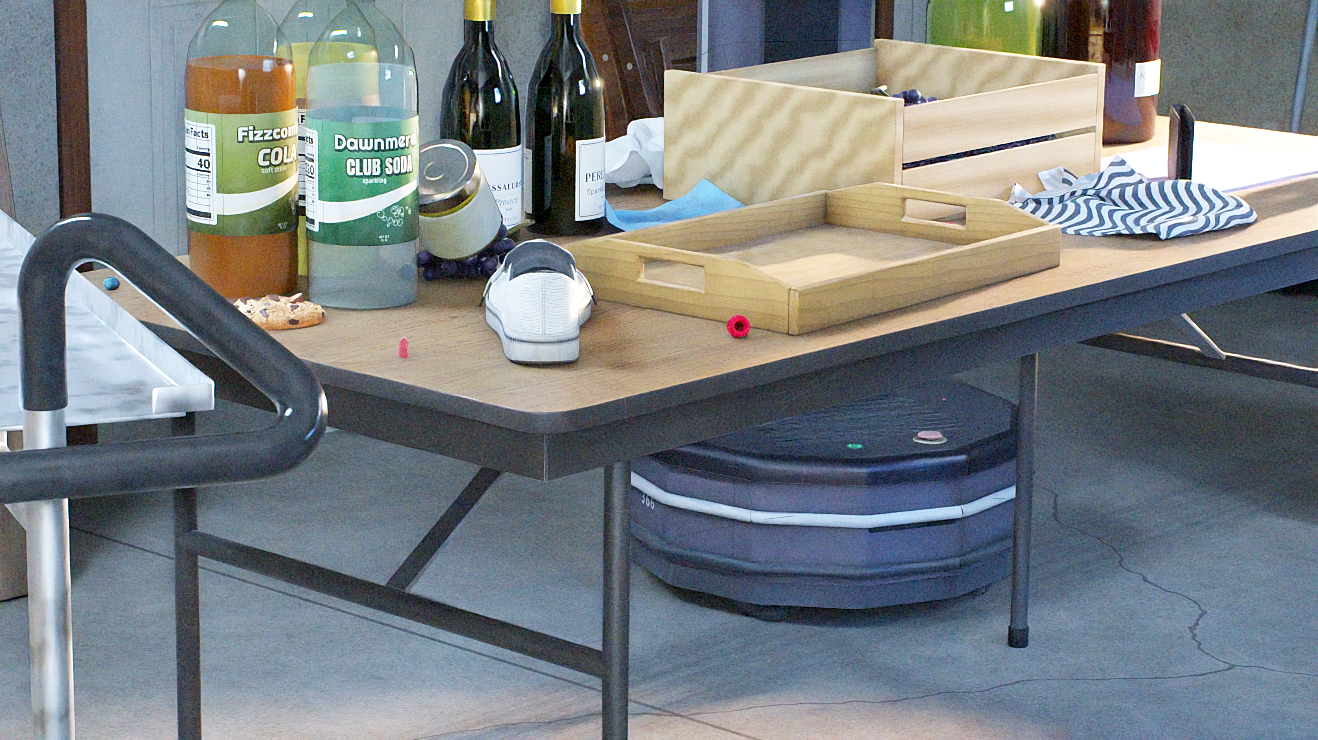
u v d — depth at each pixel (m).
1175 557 4.993
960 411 4.825
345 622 4.616
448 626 3.101
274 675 4.382
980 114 3.656
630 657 4.478
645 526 4.757
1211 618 4.689
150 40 5.211
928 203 3.606
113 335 2.252
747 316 3.092
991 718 4.249
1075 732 4.200
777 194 3.657
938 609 4.714
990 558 4.713
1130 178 3.710
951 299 3.233
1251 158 4.086
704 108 3.705
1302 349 6.440
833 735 4.176
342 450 5.564
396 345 2.997
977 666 4.460
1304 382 4.157
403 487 5.334
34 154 5.078
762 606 4.661
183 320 1.897
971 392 4.945
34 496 1.791
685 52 5.847
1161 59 7.376
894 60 4.020
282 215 3.184
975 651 4.525
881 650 4.523
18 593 4.701
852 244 3.463
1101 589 4.823
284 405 1.866
